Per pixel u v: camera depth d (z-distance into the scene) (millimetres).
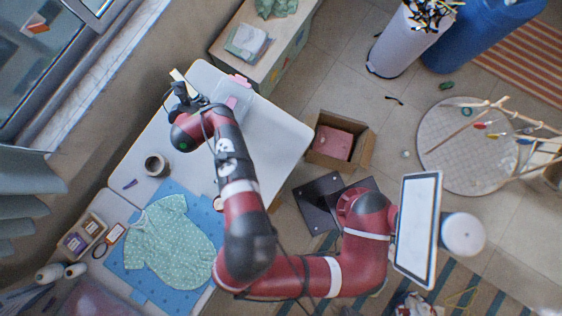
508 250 1821
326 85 1970
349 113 1943
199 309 1064
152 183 1128
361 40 2017
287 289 605
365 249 685
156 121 1162
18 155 855
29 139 968
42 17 818
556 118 1941
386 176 1885
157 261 1076
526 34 2022
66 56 950
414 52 1606
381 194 779
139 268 1072
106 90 1069
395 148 1910
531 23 2034
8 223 836
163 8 1053
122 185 1126
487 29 1455
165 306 1058
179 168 1136
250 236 452
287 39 1512
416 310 1581
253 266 443
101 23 964
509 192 1871
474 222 470
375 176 1884
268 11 1478
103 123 1161
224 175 543
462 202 1862
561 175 1820
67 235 1080
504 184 1879
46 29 818
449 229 469
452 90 1967
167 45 1235
